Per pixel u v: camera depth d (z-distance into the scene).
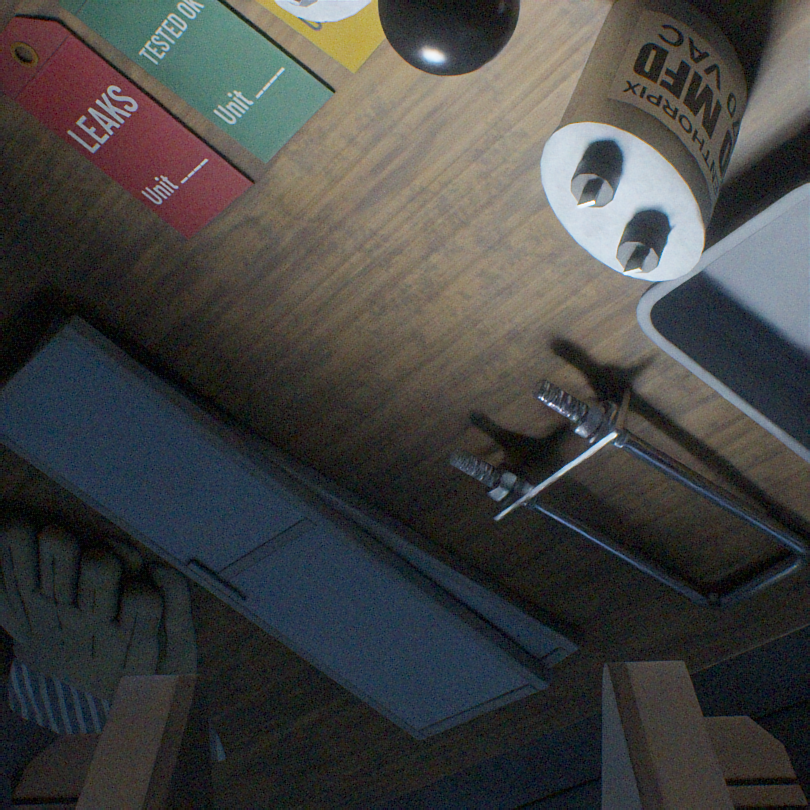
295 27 0.691
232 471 0.908
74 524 1.042
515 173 0.712
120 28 0.723
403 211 0.750
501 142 0.702
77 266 0.857
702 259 0.671
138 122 0.762
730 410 0.774
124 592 1.046
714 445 0.796
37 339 0.916
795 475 0.792
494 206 0.730
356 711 1.104
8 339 0.925
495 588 0.934
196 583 1.051
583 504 0.862
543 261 0.744
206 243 0.811
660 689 0.141
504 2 0.370
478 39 0.370
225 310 0.844
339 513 0.919
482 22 0.368
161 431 0.902
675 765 0.130
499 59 0.670
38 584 1.082
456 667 0.976
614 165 0.580
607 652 0.955
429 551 0.926
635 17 0.612
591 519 0.869
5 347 0.931
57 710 1.196
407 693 1.014
